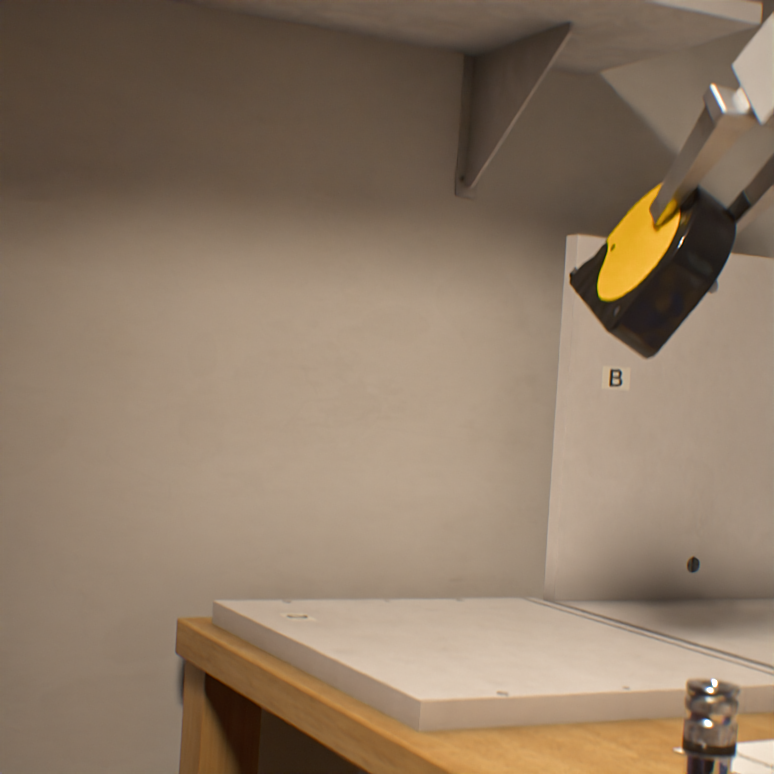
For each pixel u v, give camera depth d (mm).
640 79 1401
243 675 1035
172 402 1205
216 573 1227
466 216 1322
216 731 1143
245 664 1033
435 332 1312
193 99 1203
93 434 1176
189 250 1207
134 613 1197
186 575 1216
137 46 1181
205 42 1206
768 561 1388
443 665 948
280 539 1252
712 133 879
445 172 1311
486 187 1330
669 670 982
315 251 1257
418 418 1307
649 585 1326
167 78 1193
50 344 1158
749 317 1367
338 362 1270
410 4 1153
